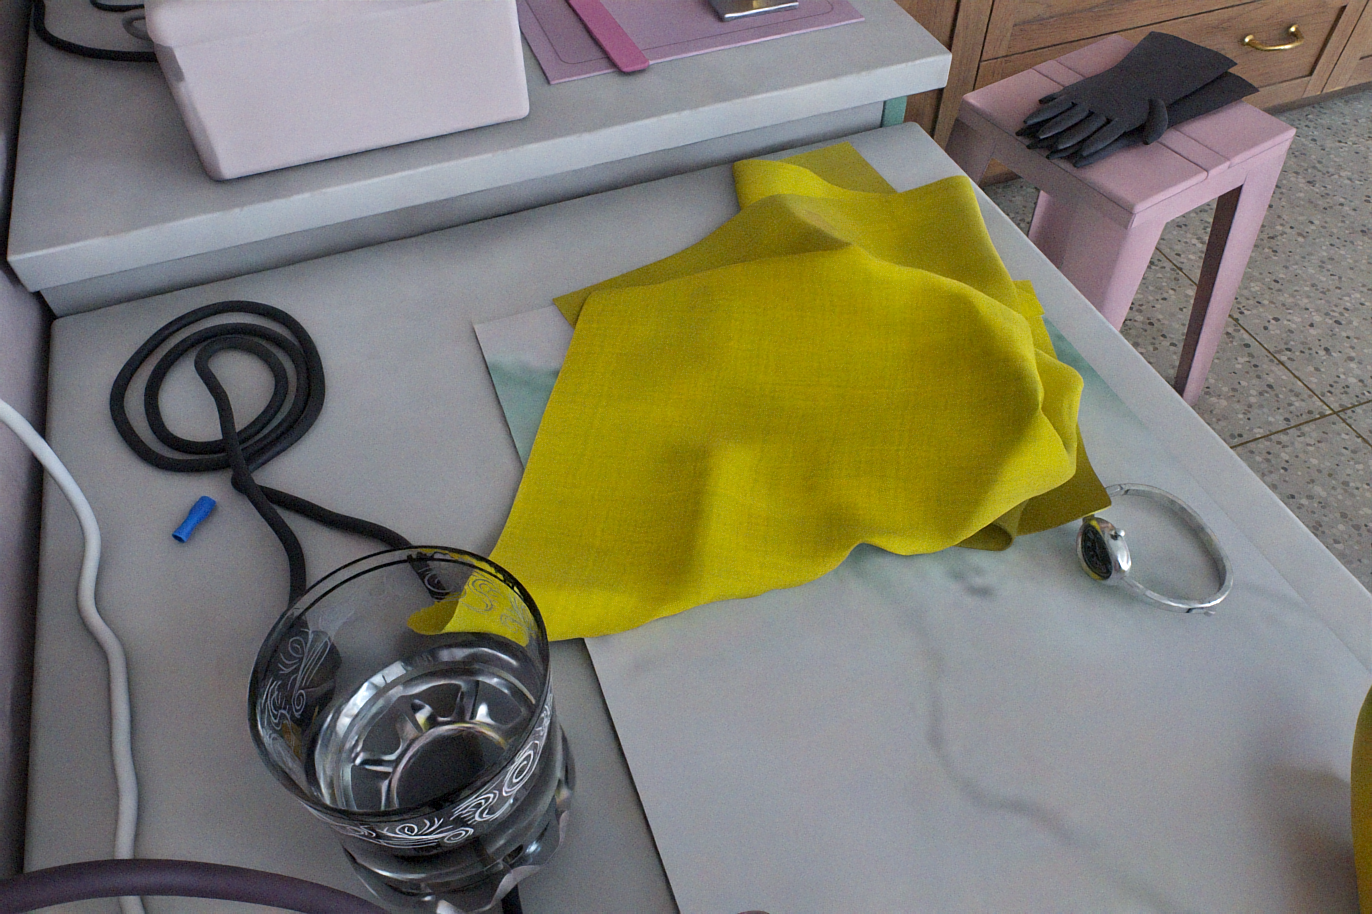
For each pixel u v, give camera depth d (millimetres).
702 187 574
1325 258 1698
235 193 510
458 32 499
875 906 320
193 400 472
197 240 506
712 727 360
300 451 450
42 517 430
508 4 499
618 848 335
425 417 462
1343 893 320
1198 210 1789
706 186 575
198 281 539
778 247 508
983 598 393
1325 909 317
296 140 508
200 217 498
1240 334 1582
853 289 449
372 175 518
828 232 520
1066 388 437
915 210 539
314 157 518
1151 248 1138
